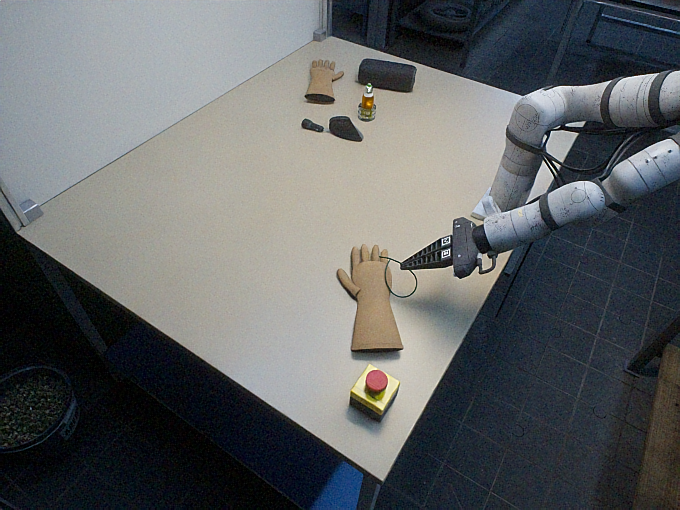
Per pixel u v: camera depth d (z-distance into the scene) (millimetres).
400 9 3742
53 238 1173
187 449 1649
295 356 971
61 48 1124
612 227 2458
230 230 1208
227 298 1065
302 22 1849
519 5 4451
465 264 917
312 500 1341
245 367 952
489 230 907
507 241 897
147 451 1641
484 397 1808
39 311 1687
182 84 1478
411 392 925
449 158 1438
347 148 1458
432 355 982
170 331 1003
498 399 1804
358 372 951
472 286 1107
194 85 1522
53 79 1139
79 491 1550
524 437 1709
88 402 1753
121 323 1808
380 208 1279
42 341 1918
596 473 1632
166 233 1195
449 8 3758
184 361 1622
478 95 1694
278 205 1276
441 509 1543
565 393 1828
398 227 1232
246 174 1361
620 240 2396
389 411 898
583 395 1825
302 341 996
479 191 1338
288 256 1154
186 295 1067
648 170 774
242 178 1348
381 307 1030
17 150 1139
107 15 1184
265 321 1026
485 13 3841
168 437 1675
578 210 811
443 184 1354
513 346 1963
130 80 1317
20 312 1947
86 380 1811
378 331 977
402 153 1449
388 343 963
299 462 1410
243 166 1385
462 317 1048
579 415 1770
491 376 1868
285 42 1814
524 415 1765
